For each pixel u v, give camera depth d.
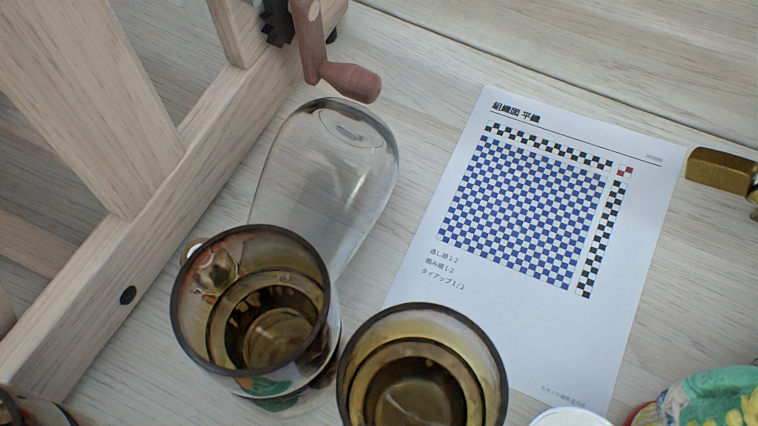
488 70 0.518
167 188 0.402
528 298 0.436
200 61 0.531
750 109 0.493
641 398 0.408
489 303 0.435
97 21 0.297
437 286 0.442
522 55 0.523
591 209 0.463
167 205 0.411
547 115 0.497
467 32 0.535
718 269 0.441
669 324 0.427
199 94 0.517
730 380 0.296
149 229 0.404
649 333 0.424
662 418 0.338
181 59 0.532
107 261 0.380
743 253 0.446
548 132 0.491
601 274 0.442
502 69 0.518
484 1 0.548
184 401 0.416
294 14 0.419
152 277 0.433
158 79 0.525
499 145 0.488
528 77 0.513
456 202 0.469
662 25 0.529
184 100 0.515
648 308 0.431
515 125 0.495
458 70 0.519
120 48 0.316
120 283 0.402
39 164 0.494
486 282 0.442
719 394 0.307
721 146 0.481
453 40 0.538
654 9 0.536
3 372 0.352
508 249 0.452
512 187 0.472
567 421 0.350
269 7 0.409
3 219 0.437
